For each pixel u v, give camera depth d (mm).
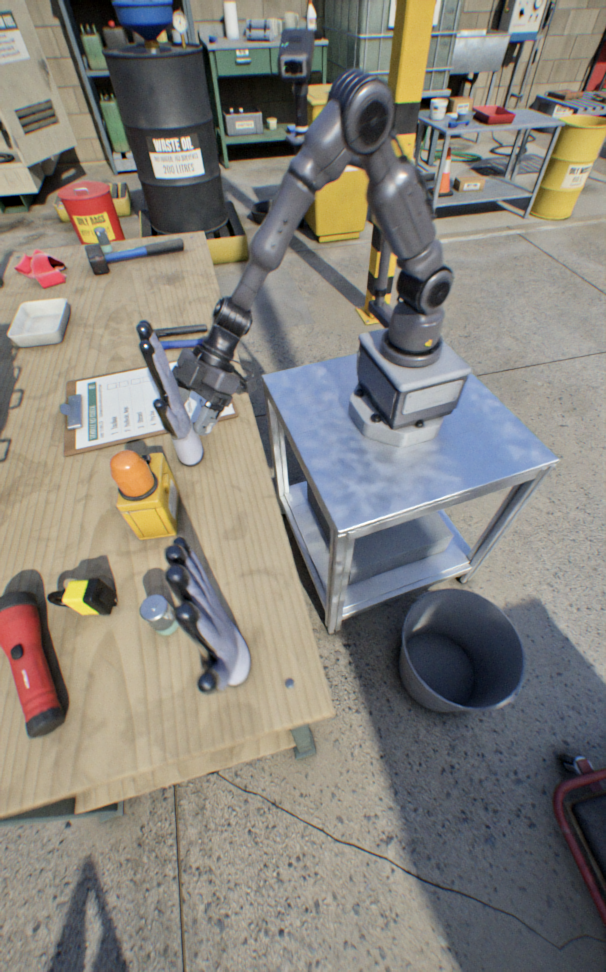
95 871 977
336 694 1211
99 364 885
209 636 330
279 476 1395
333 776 1088
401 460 902
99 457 717
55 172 4346
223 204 2912
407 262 672
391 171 547
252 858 989
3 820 659
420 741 1136
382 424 907
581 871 911
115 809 1031
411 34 1550
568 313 2514
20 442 741
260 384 2112
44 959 891
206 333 957
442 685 1219
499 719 1167
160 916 930
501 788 1069
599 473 1726
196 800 1059
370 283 2357
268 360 2240
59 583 570
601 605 1371
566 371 2158
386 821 1030
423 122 3035
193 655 509
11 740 454
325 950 896
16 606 500
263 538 612
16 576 577
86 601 496
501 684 1049
